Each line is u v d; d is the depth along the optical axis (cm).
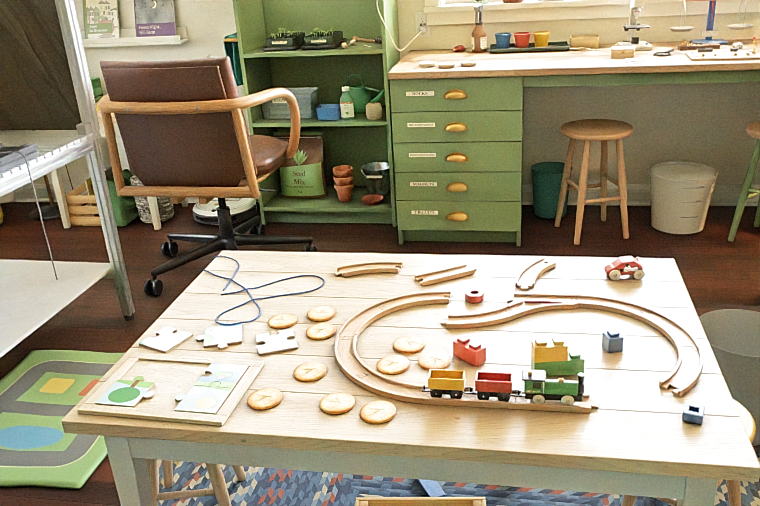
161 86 272.5
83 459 213.3
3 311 254.9
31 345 279.7
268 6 372.1
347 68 377.5
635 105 360.5
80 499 199.3
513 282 179.4
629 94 358.9
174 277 329.5
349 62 376.1
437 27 362.4
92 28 389.1
